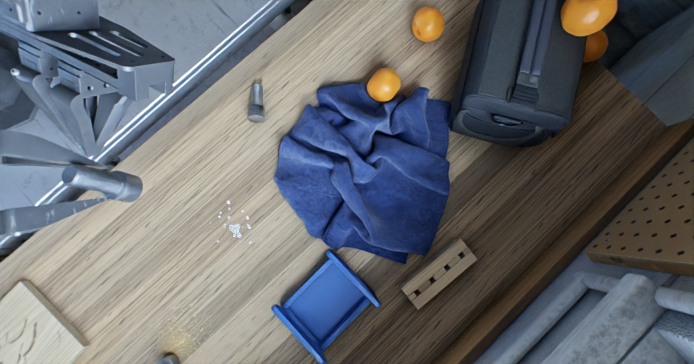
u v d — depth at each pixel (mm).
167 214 594
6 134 259
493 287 577
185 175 603
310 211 576
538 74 435
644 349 327
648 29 1526
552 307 438
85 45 214
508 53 451
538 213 593
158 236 589
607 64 1578
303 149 578
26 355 550
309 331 560
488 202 596
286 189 581
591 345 328
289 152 581
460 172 603
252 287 578
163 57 240
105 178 314
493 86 447
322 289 570
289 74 627
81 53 207
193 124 615
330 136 562
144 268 582
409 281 548
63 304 575
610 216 533
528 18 456
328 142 565
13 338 553
